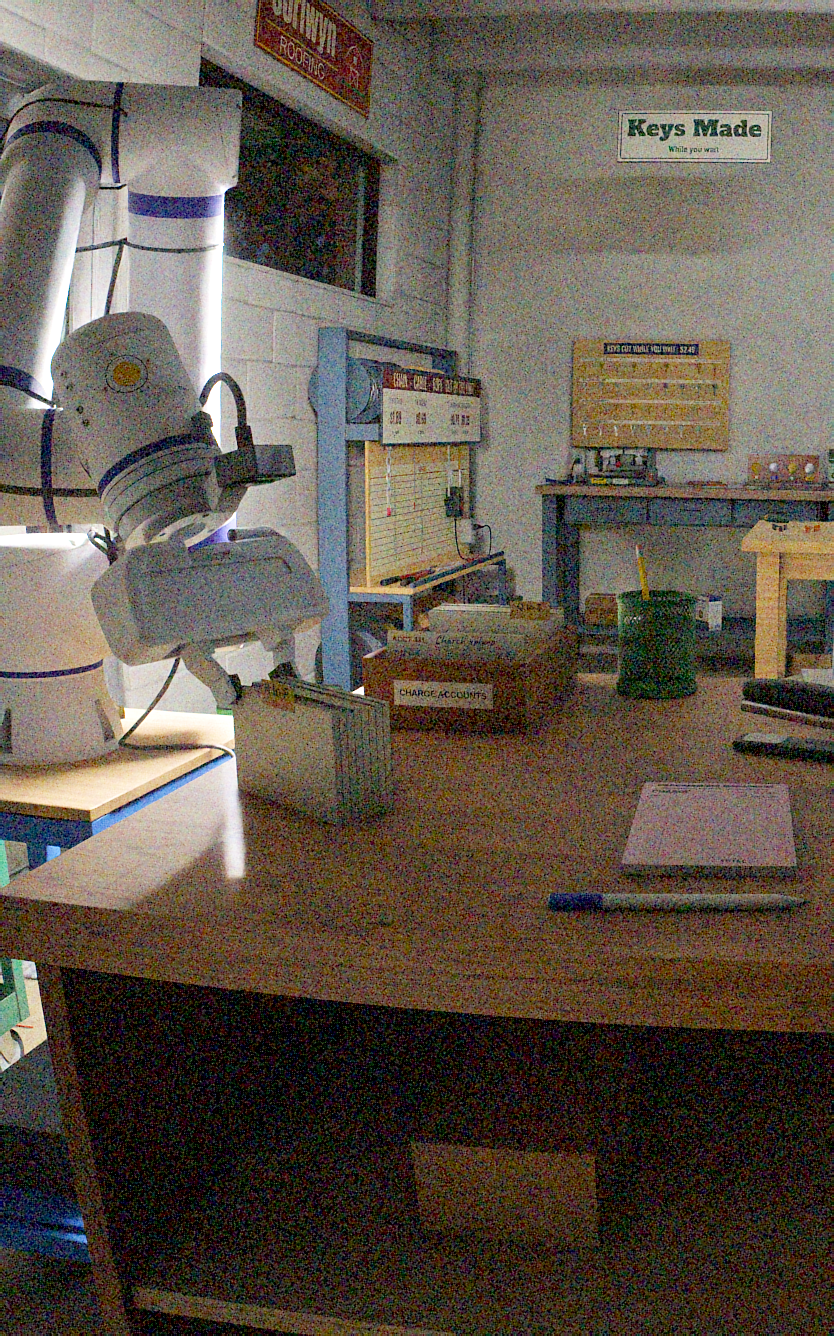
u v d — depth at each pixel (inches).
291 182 169.40
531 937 23.38
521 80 233.23
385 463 170.26
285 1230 28.93
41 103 44.45
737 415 241.85
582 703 44.44
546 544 222.66
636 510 221.76
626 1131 34.38
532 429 242.15
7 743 53.31
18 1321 50.41
